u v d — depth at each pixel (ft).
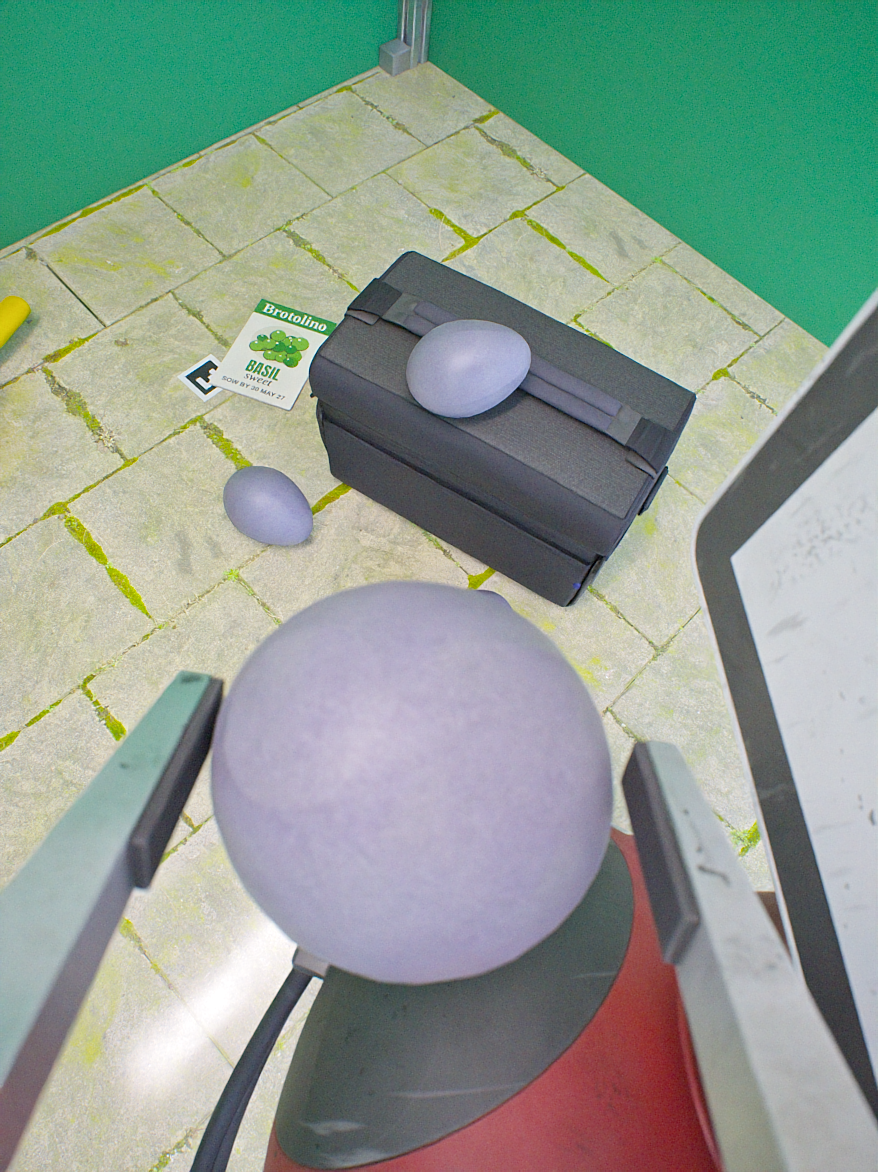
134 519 2.067
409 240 2.616
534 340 1.725
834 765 0.436
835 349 0.413
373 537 2.107
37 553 1.999
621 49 2.441
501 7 2.665
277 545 2.071
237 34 2.495
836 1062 0.236
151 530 2.057
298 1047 0.619
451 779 0.286
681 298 2.613
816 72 2.065
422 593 0.343
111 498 2.088
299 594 2.015
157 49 2.337
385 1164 0.493
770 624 0.496
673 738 1.936
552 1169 0.479
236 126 2.756
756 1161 0.220
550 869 0.311
